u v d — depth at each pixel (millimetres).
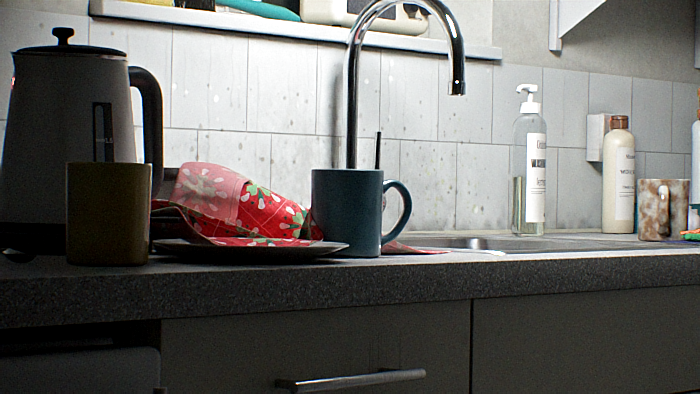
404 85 2847
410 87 2859
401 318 1910
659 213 2725
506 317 2061
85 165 1659
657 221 2758
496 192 3045
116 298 1538
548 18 3177
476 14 3065
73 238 1668
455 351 1985
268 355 1748
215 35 2514
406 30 2914
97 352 1532
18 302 1455
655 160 3454
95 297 1520
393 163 2827
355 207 1943
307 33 2639
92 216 1657
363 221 1947
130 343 1657
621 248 2355
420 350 1936
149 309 1569
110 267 1655
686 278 2302
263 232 2146
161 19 2409
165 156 2441
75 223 1666
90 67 1909
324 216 1950
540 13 3158
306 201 2667
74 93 1900
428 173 2896
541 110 3148
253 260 1785
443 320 1968
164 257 1886
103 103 1912
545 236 2941
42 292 1475
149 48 2416
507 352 2063
